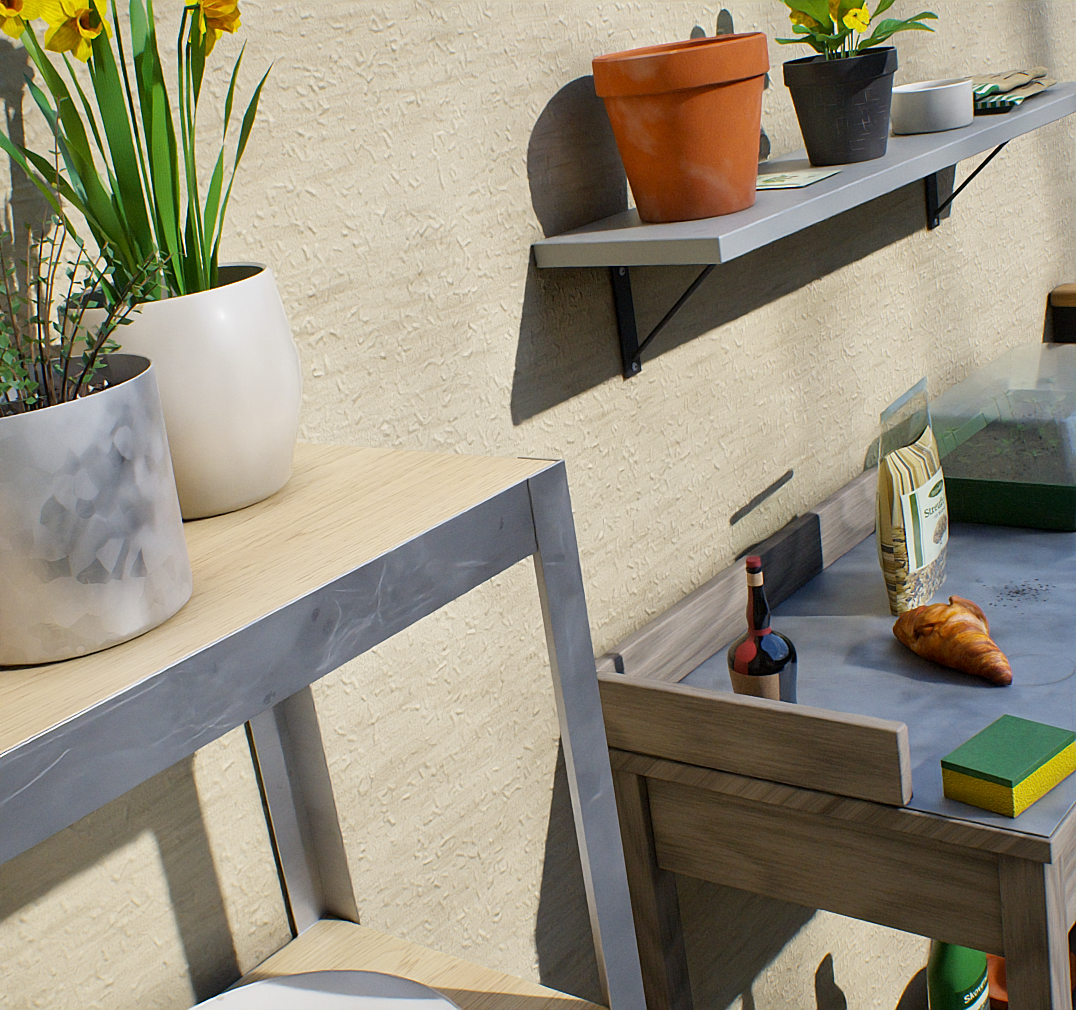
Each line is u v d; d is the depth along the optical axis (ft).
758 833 4.653
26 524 2.347
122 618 2.447
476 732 4.504
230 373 2.936
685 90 4.290
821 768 4.346
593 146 4.724
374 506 2.967
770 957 5.967
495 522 2.933
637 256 4.315
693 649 5.227
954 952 5.996
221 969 3.816
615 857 3.315
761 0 5.400
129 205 2.905
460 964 3.751
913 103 5.506
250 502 3.071
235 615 2.522
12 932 3.348
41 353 2.500
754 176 4.512
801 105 5.088
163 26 3.474
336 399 3.972
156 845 3.632
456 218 4.272
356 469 3.228
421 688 4.306
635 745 4.746
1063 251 7.757
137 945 3.611
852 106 5.002
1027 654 4.987
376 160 4.018
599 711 3.229
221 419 2.943
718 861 4.787
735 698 4.478
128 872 3.576
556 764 4.814
